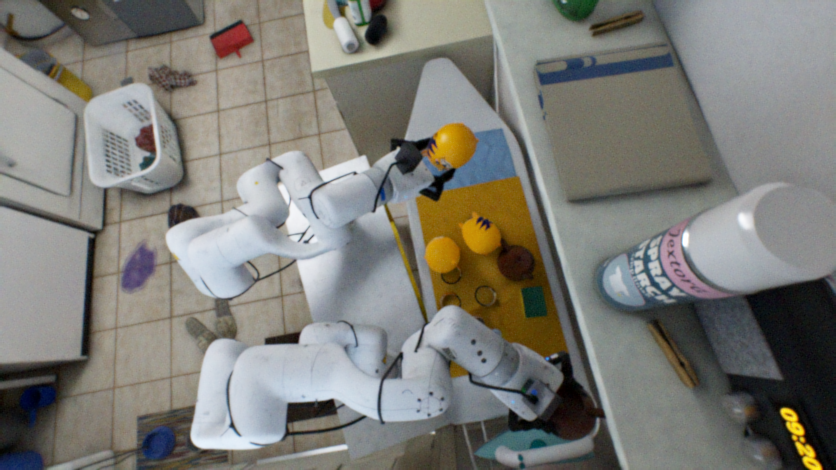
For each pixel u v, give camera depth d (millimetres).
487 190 1130
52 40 2565
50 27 2528
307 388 563
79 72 2507
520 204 1110
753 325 324
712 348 388
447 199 1132
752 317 323
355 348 834
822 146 349
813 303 305
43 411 1937
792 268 211
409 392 528
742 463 377
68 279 1931
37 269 1789
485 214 1111
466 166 1157
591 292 432
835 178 343
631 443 389
